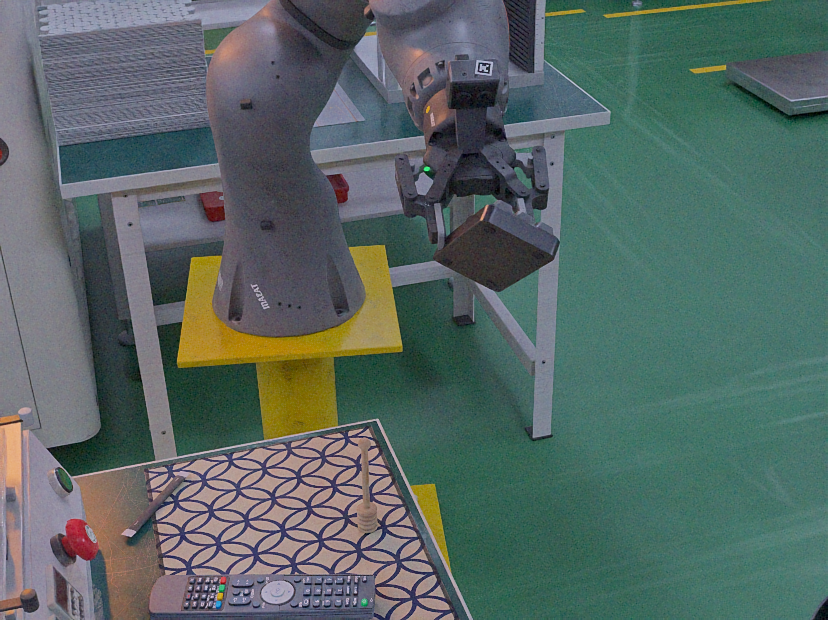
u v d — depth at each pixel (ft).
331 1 4.942
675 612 6.802
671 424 8.413
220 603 3.433
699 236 10.995
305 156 5.359
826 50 15.735
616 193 11.872
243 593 3.468
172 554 3.731
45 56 6.515
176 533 3.818
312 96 5.249
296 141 5.264
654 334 9.490
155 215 9.723
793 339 9.373
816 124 13.400
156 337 7.017
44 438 7.831
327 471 4.085
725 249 10.754
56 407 7.742
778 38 16.233
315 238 5.605
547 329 7.844
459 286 9.637
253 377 9.075
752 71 14.256
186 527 3.843
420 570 3.642
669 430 8.351
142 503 3.959
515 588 7.008
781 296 9.978
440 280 10.363
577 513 7.590
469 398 8.760
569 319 9.727
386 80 7.241
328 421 6.279
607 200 11.732
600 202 11.694
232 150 5.261
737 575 7.055
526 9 7.287
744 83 14.246
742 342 9.352
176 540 3.788
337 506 3.920
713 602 6.864
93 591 3.595
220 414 8.652
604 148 12.907
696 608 6.826
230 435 8.422
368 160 6.879
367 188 10.095
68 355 7.592
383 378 9.021
